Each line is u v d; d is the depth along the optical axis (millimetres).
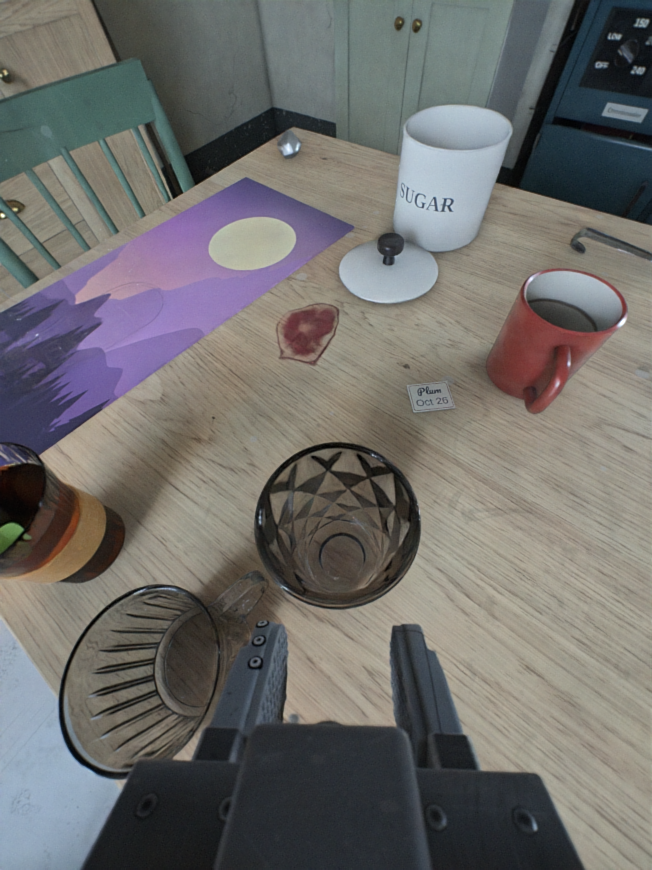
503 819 69
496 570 266
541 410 288
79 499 247
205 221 522
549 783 207
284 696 139
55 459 335
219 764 80
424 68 1303
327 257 468
